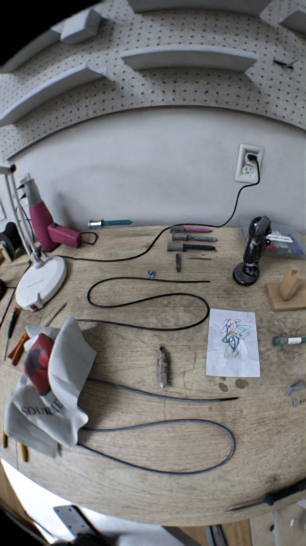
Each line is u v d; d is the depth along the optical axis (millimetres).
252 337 304
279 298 353
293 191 478
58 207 407
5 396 130
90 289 332
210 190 470
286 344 296
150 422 194
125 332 284
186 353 274
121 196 442
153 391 226
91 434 160
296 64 148
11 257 343
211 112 296
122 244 450
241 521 349
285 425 202
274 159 401
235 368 263
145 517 83
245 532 279
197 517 96
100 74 127
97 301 319
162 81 202
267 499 110
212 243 483
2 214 313
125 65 139
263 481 141
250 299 363
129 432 178
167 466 153
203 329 307
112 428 176
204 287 372
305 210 532
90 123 251
